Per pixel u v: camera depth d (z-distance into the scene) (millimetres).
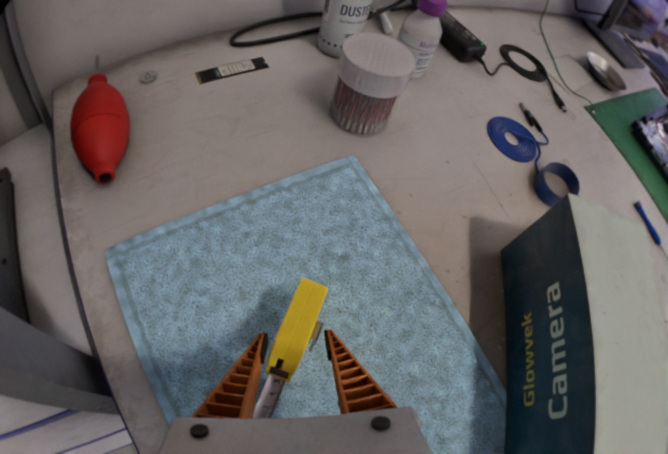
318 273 292
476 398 269
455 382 273
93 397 233
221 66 379
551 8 680
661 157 477
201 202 305
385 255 310
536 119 450
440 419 258
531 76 496
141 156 314
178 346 247
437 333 288
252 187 320
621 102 561
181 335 251
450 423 258
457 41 453
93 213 281
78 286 252
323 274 293
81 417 449
